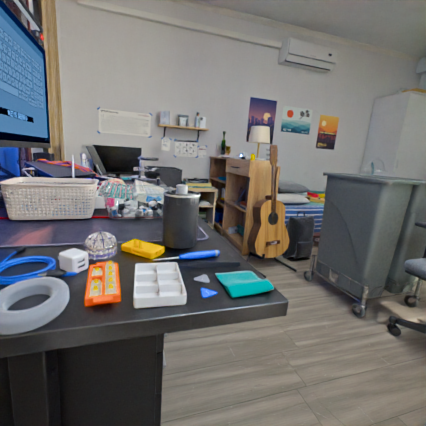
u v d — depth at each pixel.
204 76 3.136
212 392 1.002
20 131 0.846
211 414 0.917
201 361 1.150
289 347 1.272
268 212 2.107
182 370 1.095
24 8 0.783
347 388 1.061
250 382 1.058
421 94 3.494
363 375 1.132
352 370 1.155
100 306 0.327
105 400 0.623
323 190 4.044
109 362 0.604
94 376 0.600
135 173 3.000
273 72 3.380
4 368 0.535
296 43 3.172
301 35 3.380
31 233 0.564
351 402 1.000
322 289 1.877
